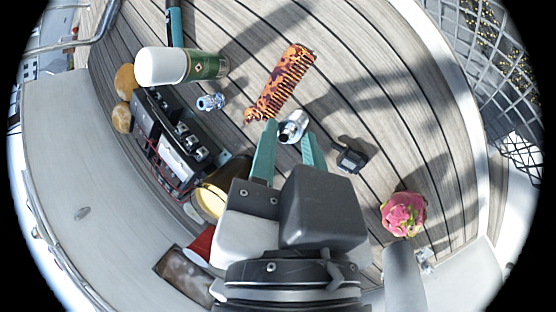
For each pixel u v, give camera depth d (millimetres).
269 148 130
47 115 214
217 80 252
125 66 270
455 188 188
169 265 935
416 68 161
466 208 186
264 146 131
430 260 255
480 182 163
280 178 288
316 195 60
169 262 950
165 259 937
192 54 164
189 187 322
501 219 90
